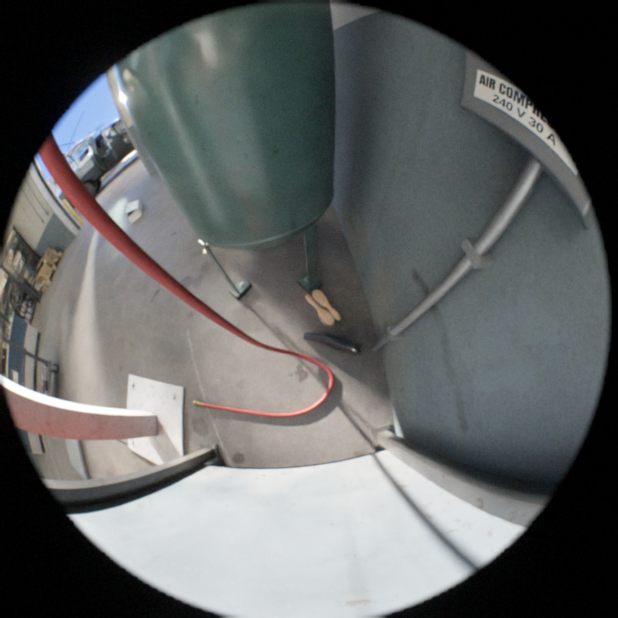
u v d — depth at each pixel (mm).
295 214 431
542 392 77
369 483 292
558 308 64
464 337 249
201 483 323
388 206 427
